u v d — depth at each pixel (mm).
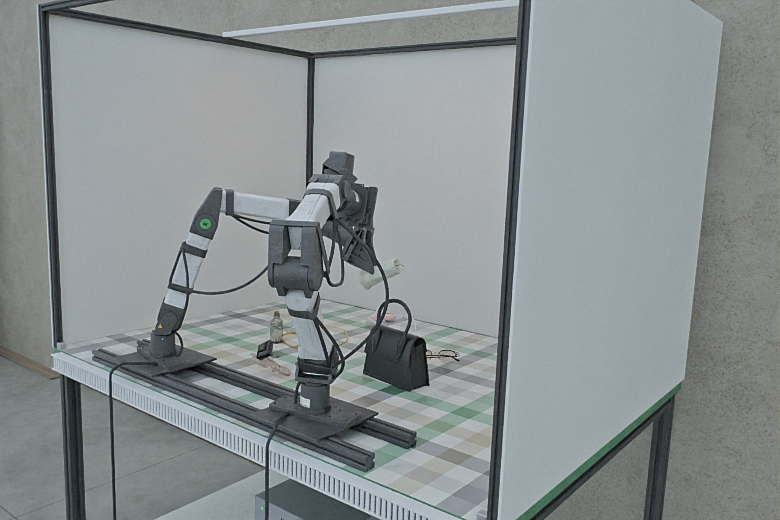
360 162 2559
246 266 2536
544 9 1004
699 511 2030
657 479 1943
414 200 2425
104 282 2102
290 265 1279
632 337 1514
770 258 1844
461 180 2297
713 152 1903
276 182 2598
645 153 1427
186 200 2295
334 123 2618
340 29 2683
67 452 2051
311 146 2695
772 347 1864
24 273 4606
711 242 1931
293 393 1616
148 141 2158
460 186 2301
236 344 2095
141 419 3785
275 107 2547
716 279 1933
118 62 2047
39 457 3298
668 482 2078
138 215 2163
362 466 1303
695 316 1979
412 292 2474
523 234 1043
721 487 1985
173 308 1778
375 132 2500
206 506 2440
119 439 3525
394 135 2448
